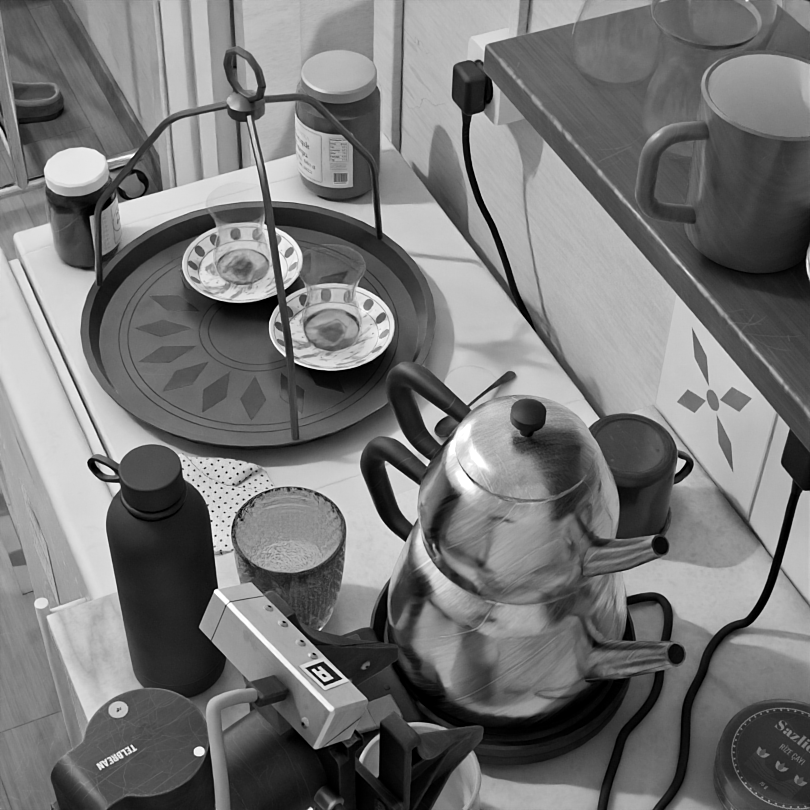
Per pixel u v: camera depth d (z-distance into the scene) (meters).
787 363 0.835
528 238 1.585
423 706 1.185
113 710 0.716
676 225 0.909
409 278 1.584
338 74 1.607
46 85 3.184
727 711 1.216
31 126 3.169
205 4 2.671
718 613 1.280
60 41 3.378
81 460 1.433
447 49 1.623
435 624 1.120
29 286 1.607
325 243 1.633
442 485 1.071
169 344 1.527
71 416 1.472
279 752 0.779
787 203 0.840
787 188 0.832
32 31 3.403
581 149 0.955
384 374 1.508
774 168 0.822
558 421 1.067
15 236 1.637
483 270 1.616
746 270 0.877
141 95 2.980
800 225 0.857
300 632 0.755
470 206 1.695
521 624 1.096
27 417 1.469
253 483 1.410
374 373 1.508
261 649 0.739
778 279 0.880
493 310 1.576
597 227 1.441
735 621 1.266
